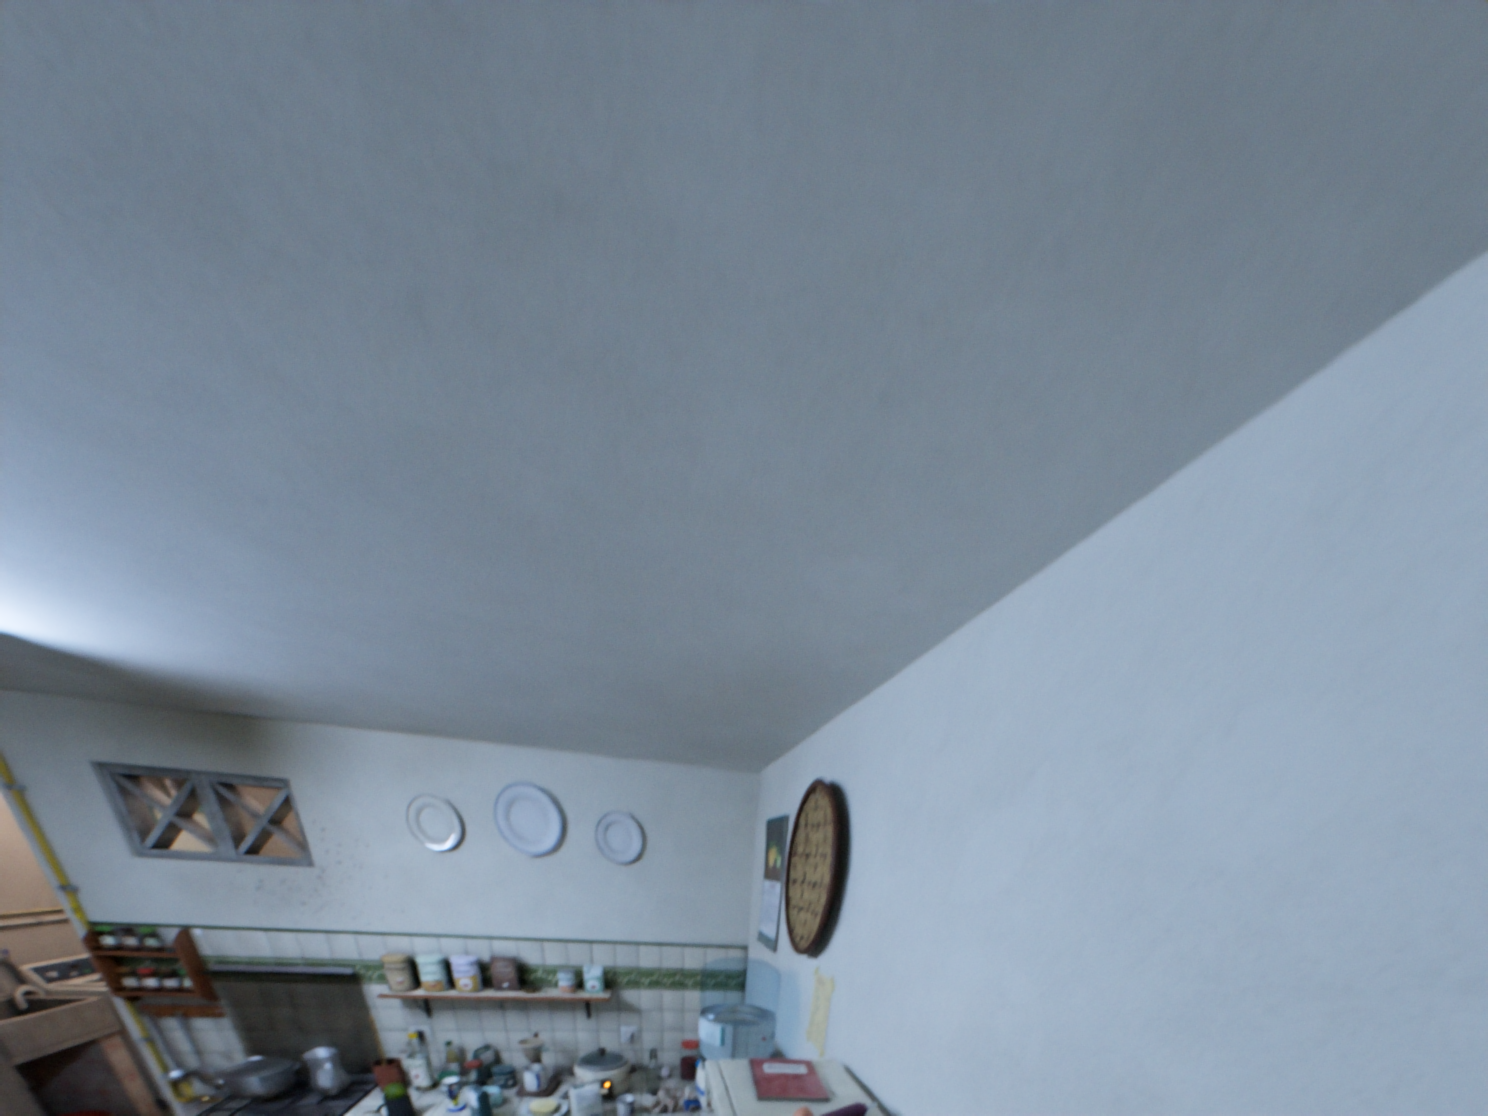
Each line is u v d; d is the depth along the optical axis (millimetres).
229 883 1878
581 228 290
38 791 1667
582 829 2014
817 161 255
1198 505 414
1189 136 238
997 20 210
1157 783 453
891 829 948
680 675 999
